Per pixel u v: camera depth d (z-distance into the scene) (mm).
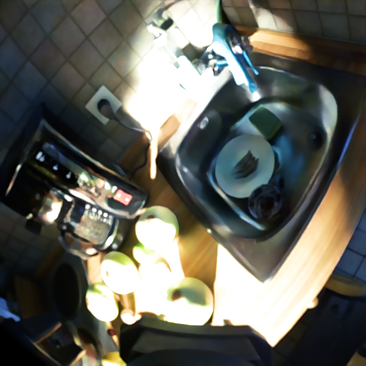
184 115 612
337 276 569
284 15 569
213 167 599
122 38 518
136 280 261
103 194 340
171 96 640
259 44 691
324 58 523
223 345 60
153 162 525
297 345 324
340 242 231
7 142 293
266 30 657
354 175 299
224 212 427
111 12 488
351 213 256
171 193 431
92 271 301
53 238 351
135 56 551
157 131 605
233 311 199
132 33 537
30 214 203
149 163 528
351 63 469
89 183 319
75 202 307
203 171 572
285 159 530
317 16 491
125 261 276
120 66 522
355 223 245
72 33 419
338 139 360
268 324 167
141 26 553
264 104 693
